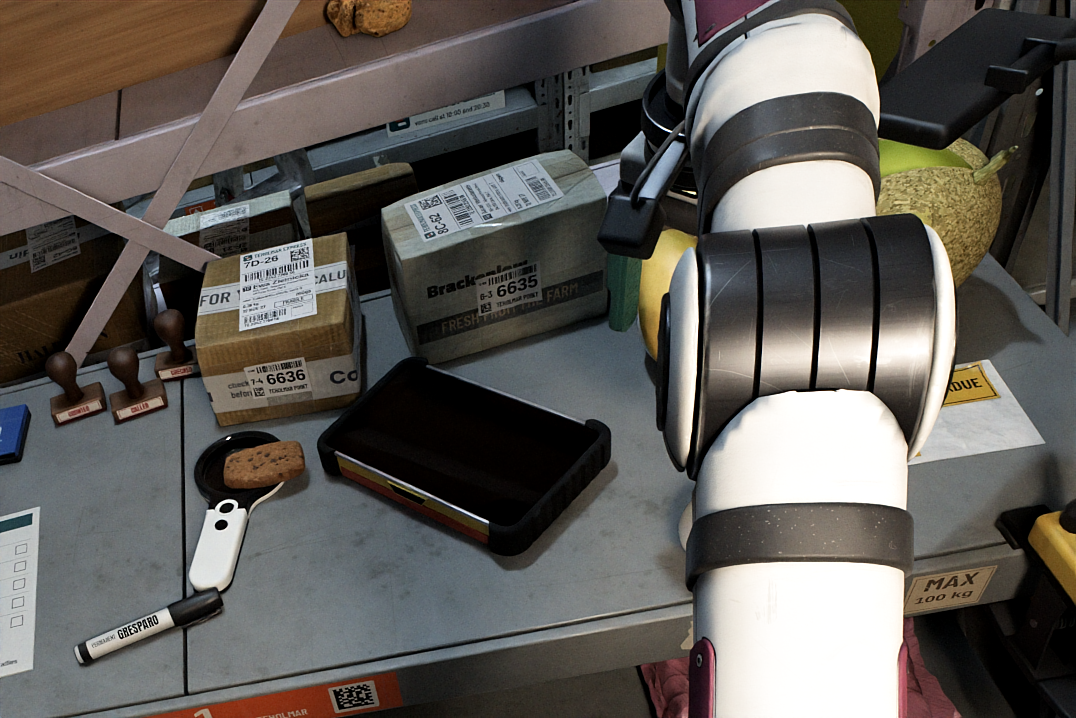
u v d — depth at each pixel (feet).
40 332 4.633
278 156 6.636
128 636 2.878
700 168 1.095
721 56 1.084
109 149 3.278
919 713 3.087
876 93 1.004
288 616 2.818
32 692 2.915
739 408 0.903
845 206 0.924
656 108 1.716
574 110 8.426
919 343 0.836
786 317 0.870
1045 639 2.292
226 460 3.148
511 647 2.554
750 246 0.906
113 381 3.732
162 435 3.460
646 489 2.732
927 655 3.419
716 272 0.901
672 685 3.385
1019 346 2.667
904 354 0.842
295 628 2.785
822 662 0.843
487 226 2.968
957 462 2.506
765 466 0.878
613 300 2.160
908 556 0.853
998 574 2.367
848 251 0.867
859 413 0.854
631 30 3.022
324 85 3.134
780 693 0.852
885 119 1.781
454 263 3.010
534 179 3.043
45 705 2.871
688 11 1.312
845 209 0.922
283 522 3.045
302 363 3.147
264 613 2.849
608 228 1.654
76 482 3.437
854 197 0.930
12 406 3.722
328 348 3.100
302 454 3.080
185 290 4.795
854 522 0.843
